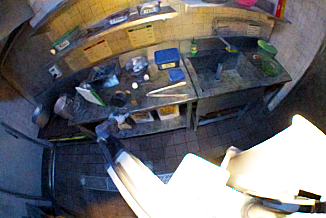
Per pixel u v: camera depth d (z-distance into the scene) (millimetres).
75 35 715
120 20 588
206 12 767
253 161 238
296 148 107
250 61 940
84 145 1595
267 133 1261
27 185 648
